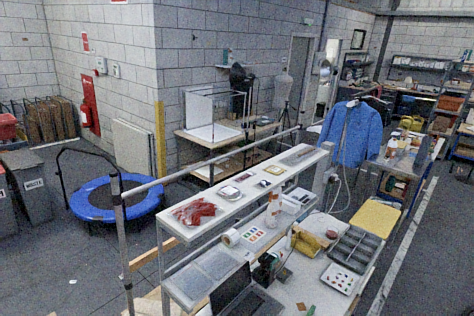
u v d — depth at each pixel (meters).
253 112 5.009
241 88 4.290
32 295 2.257
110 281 2.425
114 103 4.171
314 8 5.462
